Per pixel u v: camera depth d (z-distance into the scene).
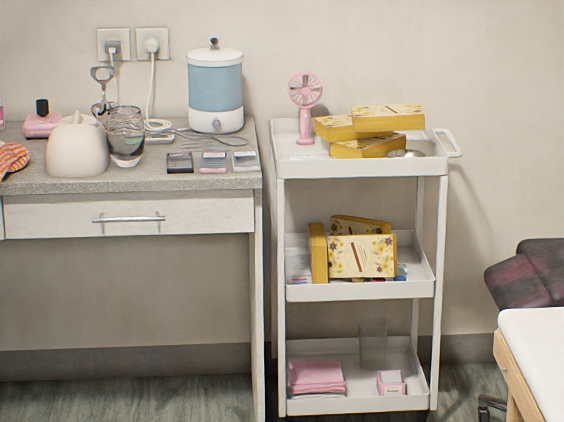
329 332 3.645
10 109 3.265
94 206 2.895
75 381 3.589
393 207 3.513
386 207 3.510
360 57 3.329
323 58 3.317
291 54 3.302
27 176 2.875
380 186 3.483
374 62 3.339
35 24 3.185
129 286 3.509
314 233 3.287
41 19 3.182
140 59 3.248
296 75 3.211
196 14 3.228
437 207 3.530
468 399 3.544
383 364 3.571
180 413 3.438
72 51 3.225
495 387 3.612
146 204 2.909
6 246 3.416
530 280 2.976
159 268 3.499
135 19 3.213
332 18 3.277
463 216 3.551
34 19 3.179
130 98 3.295
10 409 3.433
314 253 3.213
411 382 3.476
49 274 3.464
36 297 3.487
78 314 3.523
